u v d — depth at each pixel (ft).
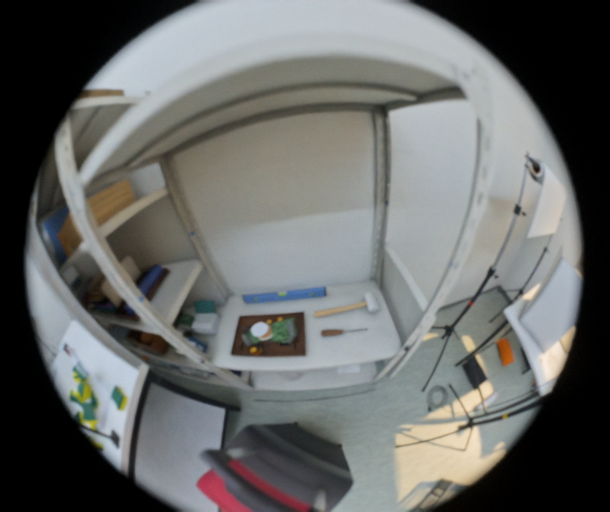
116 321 1.543
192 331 2.899
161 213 2.099
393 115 1.405
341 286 2.969
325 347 2.133
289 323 2.197
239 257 2.697
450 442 1.244
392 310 2.513
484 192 0.554
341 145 1.710
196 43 0.579
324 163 1.855
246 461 0.756
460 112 1.120
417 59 0.234
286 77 0.611
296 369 1.962
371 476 1.296
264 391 3.278
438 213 2.212
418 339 1.633
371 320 2.334
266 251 2.639
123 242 2.343
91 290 1.637
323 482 0.575
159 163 1.488
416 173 1.857
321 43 0.256
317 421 2.603
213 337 2.775
